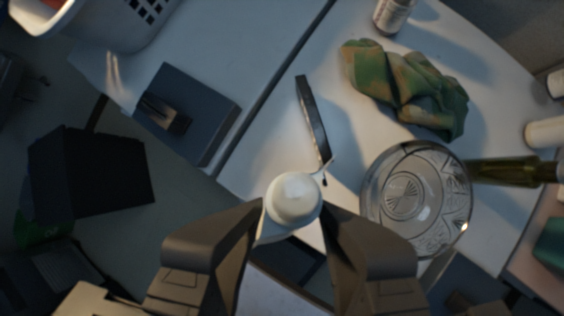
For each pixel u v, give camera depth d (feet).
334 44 1.381
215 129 1.298
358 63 1.146
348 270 0.323
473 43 1.229
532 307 2.802
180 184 4.717
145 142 4.883
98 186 3.251
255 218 0.414
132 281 4.864
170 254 0.227
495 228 1.171
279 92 1.420
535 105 1.133
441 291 1.074
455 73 1.253
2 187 3.183
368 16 1.352
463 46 1.243
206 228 0.279
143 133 4.900
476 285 1.034
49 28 0.775
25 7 0.974
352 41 1.224
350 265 0.330
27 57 2.665
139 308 0.189
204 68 1.499
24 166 3.571
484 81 1.215
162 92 1.360
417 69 1.050
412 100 1.101
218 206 4.582
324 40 1.391
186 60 1.523
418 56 1.180
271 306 1.464
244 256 0.354
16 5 0.907
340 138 1.360
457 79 1.251
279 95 1.420
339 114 1.365
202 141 1.307
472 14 1.364
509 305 3.318
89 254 5.109
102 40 1.204
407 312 0.170
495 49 1.197
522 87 1.155
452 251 1.103
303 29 1.413
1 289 2.856
